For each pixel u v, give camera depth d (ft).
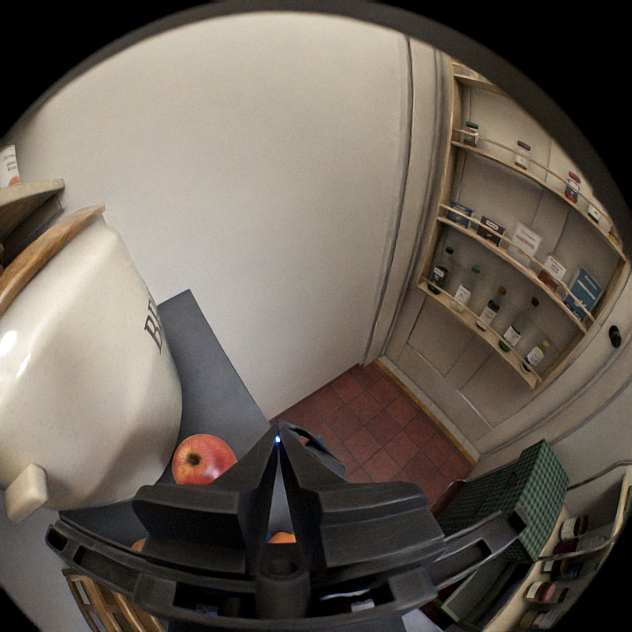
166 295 1.444
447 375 3.213
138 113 0.459
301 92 0.773
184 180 0.965
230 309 1.895
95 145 0.449
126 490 0.527
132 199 0.854
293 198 1.465
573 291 0.855
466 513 1.736
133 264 0.609
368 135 1.247
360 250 2.298
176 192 0.994
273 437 0.333
